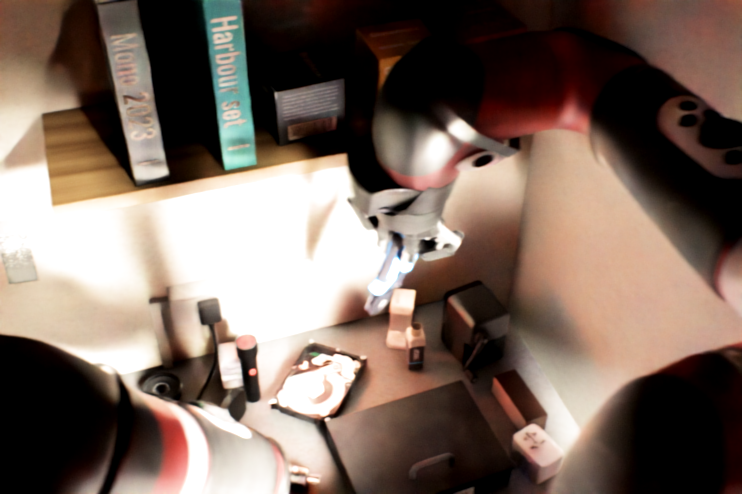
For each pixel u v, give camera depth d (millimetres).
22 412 427
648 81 668
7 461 419
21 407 428
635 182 632
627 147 641
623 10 1085
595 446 425
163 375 1407
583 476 431
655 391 407
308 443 1339
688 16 968
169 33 1093
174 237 1298
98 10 851
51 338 1346
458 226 1473
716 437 385
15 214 1185
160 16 1075
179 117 1100
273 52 1155
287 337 1502
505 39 733
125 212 1242
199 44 981
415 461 1256
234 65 936
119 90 911
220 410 664
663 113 624
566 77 719
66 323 1336
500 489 1281
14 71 1061
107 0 853
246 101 969
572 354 1426
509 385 1377
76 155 1037
